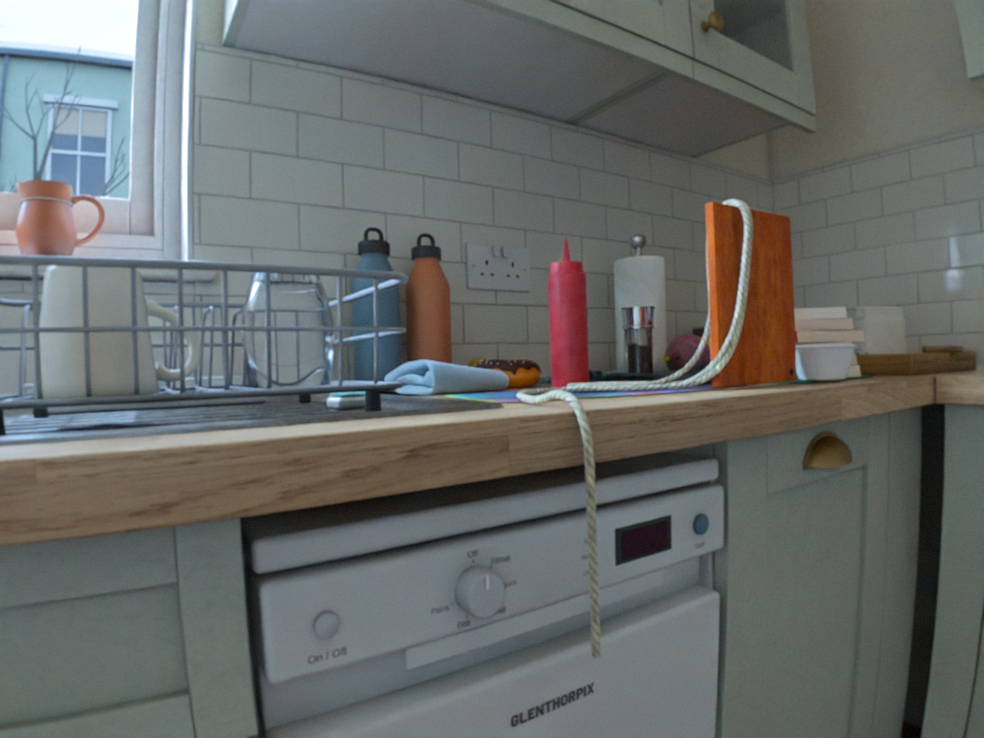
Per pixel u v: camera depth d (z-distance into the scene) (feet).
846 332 2.526
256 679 1.226
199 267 1.284
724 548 1.901
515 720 1.430
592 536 1.323
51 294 1.222
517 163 3.734
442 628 1.306
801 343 2.514
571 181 3.978
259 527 1.212
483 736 1.381
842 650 2.419
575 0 2.612
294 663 1.127
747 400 1.729
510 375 2.680
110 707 0.969
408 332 3.088
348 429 1.103
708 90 3.225
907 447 2.692
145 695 1.009
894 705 2.743
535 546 1.446
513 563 1.410
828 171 4.826
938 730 2.607
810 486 2.218
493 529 1.440
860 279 4.655
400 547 1.318
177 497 0.916
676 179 4.564
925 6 3.986
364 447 1.087
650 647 1.695
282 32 2.706
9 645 0.892
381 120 3.233
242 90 2.828
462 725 1.349
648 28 2.877
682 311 4.596
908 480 2.707
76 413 1.883
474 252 3.526
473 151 3.557
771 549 2.073
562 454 1.343
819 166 4.917
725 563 1.898
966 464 2.560
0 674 0.880
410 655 1.263
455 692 1.349
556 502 1.515
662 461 1.859
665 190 4.493
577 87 3.434
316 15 2.585
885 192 4.425
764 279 2.197
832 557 2.333
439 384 2.273
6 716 0.880
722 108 3.727
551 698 1.494
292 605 1.127
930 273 4.174
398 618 1.248
